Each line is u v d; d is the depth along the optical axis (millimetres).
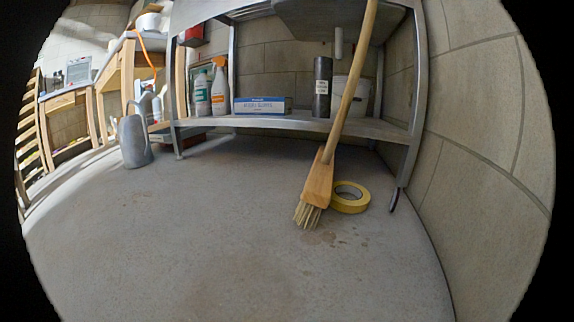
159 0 808
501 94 64
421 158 372
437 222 249
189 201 403
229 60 928
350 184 461
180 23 397
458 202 191
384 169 635
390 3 237
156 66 981
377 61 692
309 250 279
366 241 290
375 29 432
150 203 369
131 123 522
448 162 241
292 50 852
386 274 209
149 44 718
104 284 109
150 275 179
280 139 1052
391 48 554
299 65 883
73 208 224
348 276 220
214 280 207
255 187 491
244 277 221
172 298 156
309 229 320
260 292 198
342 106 331
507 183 69
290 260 258
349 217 364
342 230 325
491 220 92
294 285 212
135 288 142
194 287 187
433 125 307
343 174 585
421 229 293
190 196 426
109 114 1440
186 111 1281
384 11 287
